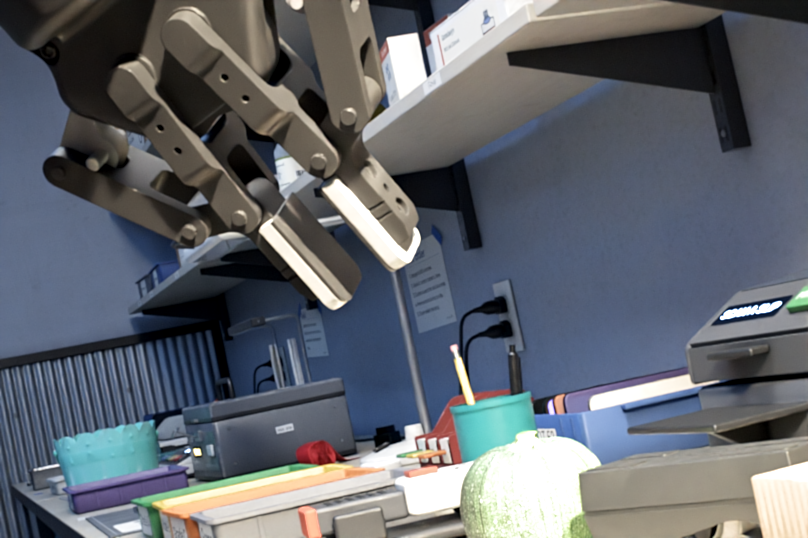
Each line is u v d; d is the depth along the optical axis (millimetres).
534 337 2198
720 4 1273
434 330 2625
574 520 894
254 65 440
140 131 460
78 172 471
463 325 2479
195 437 2505
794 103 1460
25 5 418
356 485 1400
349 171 454
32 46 435
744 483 753
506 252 2244
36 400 4344
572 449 920
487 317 2367
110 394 4413
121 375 4434
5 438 4304
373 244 460
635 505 807
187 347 4506
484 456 936
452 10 2279
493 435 1332
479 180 2297
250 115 441
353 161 453
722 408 1006
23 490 3695
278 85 451
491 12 1589
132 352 4447
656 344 1832
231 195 462
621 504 814
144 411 4436
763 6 1286
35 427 4335
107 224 4495
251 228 466
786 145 1487
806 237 1481
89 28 445
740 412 944
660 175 1748
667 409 1445
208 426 2439
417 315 2697
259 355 4058
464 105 1771
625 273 1879
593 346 2008
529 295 2189
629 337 1900
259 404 2437
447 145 2096
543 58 1497
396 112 1769
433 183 2333
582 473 837
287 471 1794
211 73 437
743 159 1568
